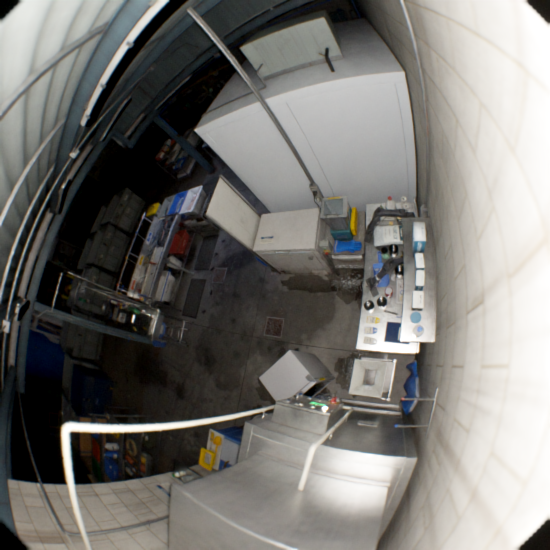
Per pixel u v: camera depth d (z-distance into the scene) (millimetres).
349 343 2948
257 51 1576
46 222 2672
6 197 689
